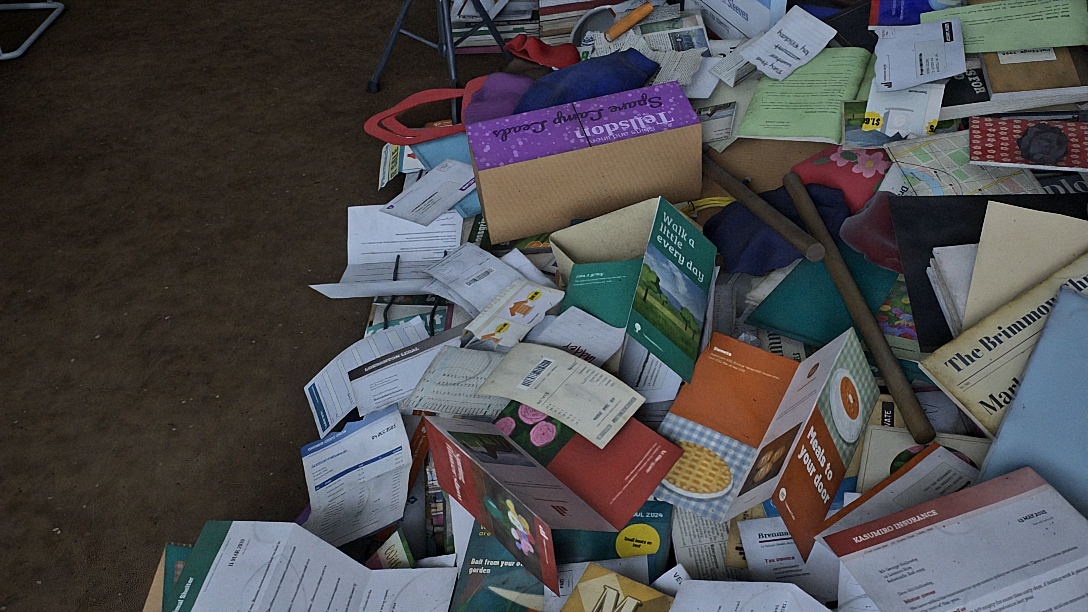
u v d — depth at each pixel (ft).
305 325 6.052
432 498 4.122
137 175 7.526
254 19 9.863
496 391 3.814
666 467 3.467
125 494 5.026
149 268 6.568
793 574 3.277
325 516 4.331
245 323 6.084
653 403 3.992
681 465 3.538
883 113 4.712
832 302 4.209
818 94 5.052
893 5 5.212
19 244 6.836
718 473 3.506
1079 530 2.908
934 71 4.615
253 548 3.608
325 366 5.751
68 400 5.585
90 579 4.622
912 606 2.728
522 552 3.458
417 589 3.657
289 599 3.495
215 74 8.888
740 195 4.653
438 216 5.477
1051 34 4.712
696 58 5.745
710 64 5.742
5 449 5.298
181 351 5.892
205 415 5.460
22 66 9.146
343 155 7.675
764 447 3.505
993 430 3.368
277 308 6.192
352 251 5.999
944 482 3.315
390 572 3.745
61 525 4.879
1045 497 3.009
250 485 5.050
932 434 3.520
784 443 3.332
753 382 3.722
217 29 9.691
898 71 4.715
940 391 3.902
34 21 9.992
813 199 4.642
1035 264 3.788
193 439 5.318
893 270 4.205
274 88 8.630
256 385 5.640
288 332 6.004
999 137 4.426
